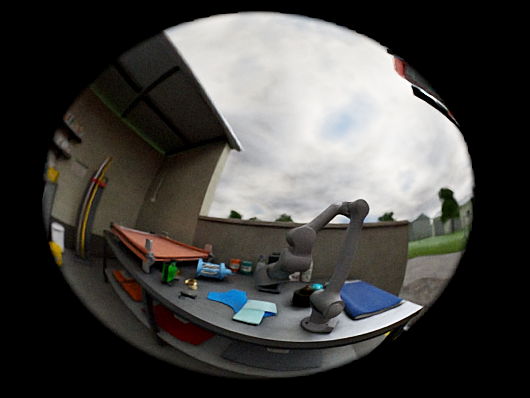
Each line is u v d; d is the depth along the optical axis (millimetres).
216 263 944
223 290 433
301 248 263
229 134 1532
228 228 1074
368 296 245
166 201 1490
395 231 636
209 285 458
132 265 349
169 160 2037
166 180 1729
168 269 370
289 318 229
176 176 1679
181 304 228
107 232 597
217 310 252
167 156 2211
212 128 1507
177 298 257
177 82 708
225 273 582
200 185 1421
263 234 972
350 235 291
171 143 1808
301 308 294
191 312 200
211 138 1706
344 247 285
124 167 1285
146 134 1500
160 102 939
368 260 630
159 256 443
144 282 268
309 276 646
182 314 191
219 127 1488
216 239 1052
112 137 917
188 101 1020
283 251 287
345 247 282
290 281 651
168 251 597
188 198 1381
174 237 1182
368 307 164
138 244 436
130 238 476
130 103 761
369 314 128
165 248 648
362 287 356
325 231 851
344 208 339
